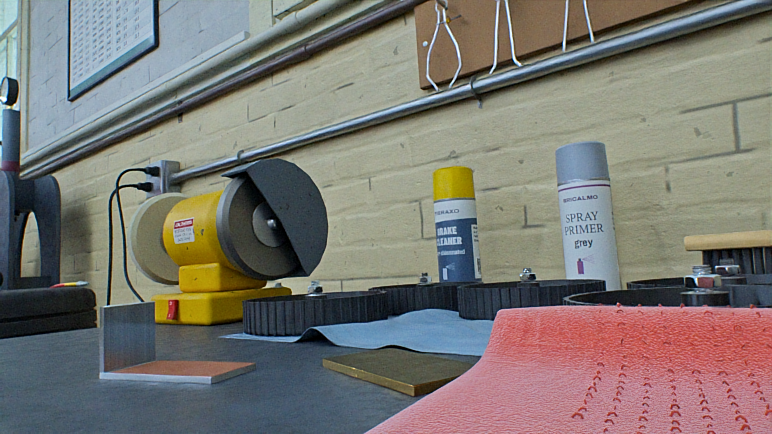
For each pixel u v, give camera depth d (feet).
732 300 1.100
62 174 6.720
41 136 7.293
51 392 0.927
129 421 0.702
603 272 2.035
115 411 0.762
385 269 3.212
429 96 2.954
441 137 2.991
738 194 2.071
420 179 3.072
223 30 4.482
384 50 3.298
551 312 0.631
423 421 0.383
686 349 0.526
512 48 2.605
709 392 0.448
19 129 6.288
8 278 5.329
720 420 0.373
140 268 2.462
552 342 0.586
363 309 1.588
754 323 0.524
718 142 2.123
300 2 3.681
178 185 4.805
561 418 0.378
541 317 0.628
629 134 2.342
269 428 0.633
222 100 4.443
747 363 0.490
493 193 2.763
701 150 2.160
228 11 4.446
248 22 4.252
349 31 3.396
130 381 0.987
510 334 0.619
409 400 0.726
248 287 2.285
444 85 2.994
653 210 2.265
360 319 1.570
